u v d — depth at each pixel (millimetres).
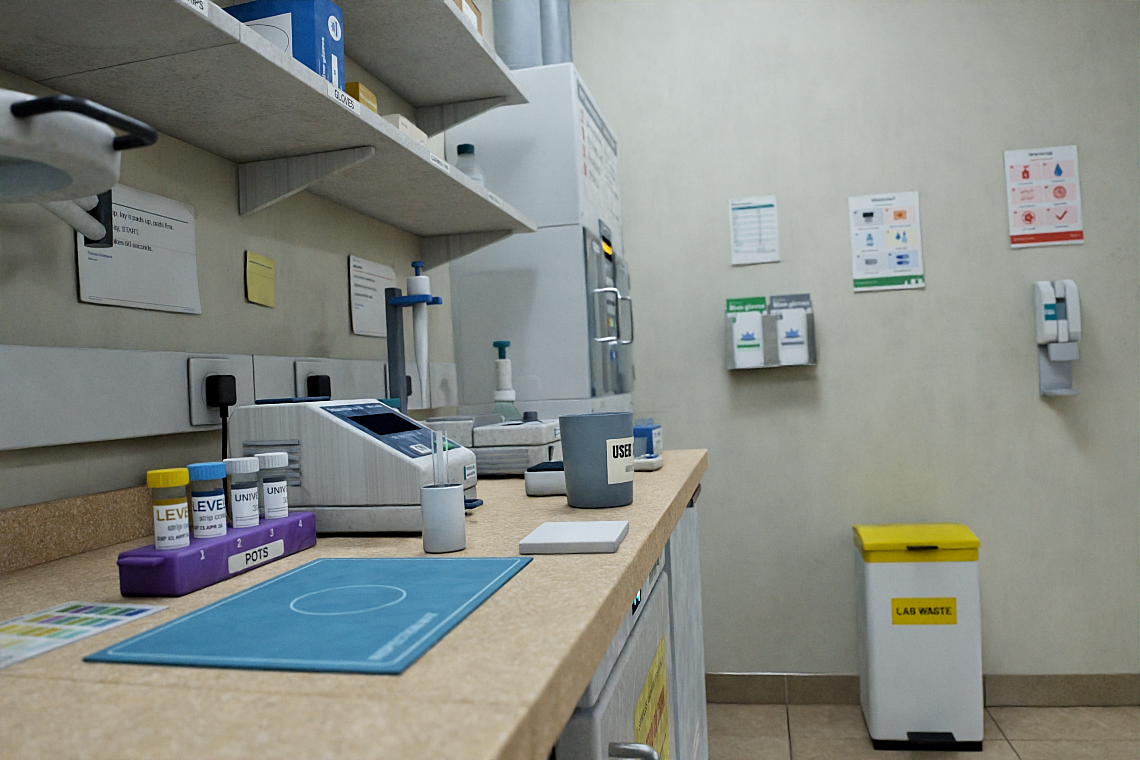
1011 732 2319
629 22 2758
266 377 1198
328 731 380
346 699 421
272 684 447
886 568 2264
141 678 464
